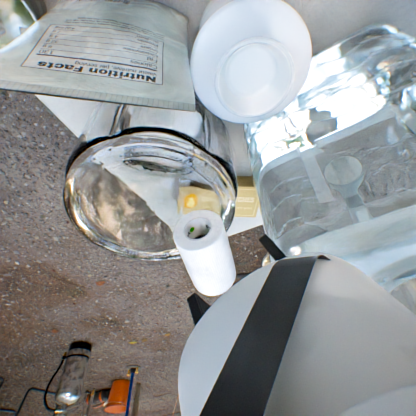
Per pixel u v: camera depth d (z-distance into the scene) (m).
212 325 0.094
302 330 0.076
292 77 0.240
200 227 0.273
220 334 0.089
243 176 0.450
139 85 0.195
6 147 1.308
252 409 0.058
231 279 0.290
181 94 0.196
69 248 1.805
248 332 0.076
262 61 0.251
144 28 0.239
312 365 0.069
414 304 0.166
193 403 0.086
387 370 0.063
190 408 0.087
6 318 2.350
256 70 0.255
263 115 0.284
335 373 0.066
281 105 0.278
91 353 2.908
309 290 0.086
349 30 0.321
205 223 0.267
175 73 0.212
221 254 0.257
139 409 4.336
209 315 0.099
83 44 0.210
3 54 0.196
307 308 0.081
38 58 0.196
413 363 0.064
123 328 2.578
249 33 0.235
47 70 0.190
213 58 0.247
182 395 0.094
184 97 0.194
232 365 0.069
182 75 0.213
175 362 3.169
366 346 0.069
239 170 0.443
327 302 0.081
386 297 0.085
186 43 0.257
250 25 0.232
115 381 3.428
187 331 2.665
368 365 0.065
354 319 0.075
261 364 0.066
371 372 0.064
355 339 0.071
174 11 0.289
